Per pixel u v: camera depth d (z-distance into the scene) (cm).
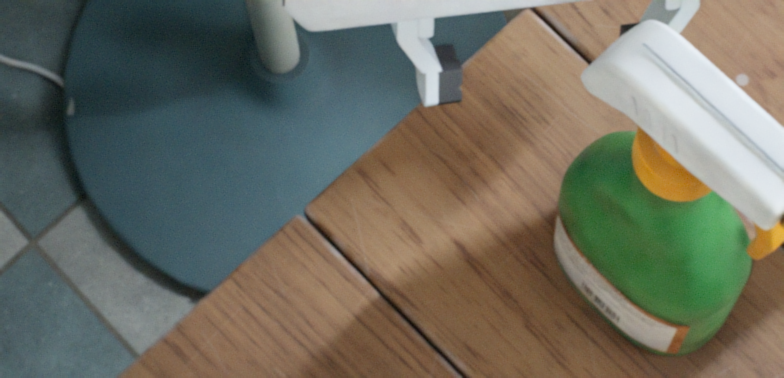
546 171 83.9
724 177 61.1
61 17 167.5
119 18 164.8
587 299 80.9
